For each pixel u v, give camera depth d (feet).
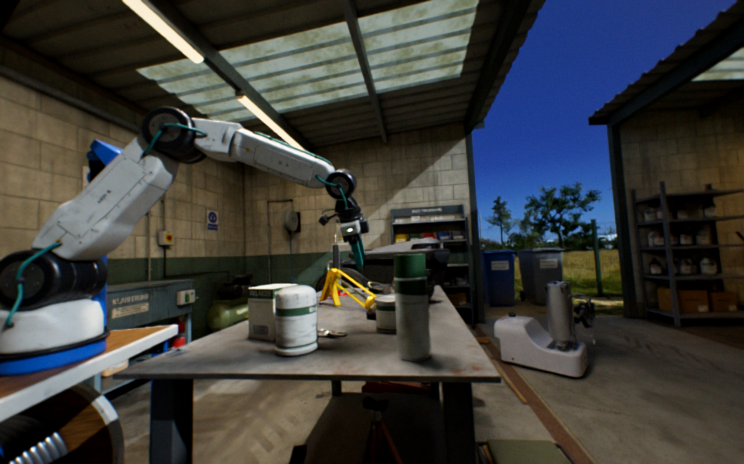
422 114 12.191
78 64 7.378
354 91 9.910
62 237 2.003
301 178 2.331
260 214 14.457
